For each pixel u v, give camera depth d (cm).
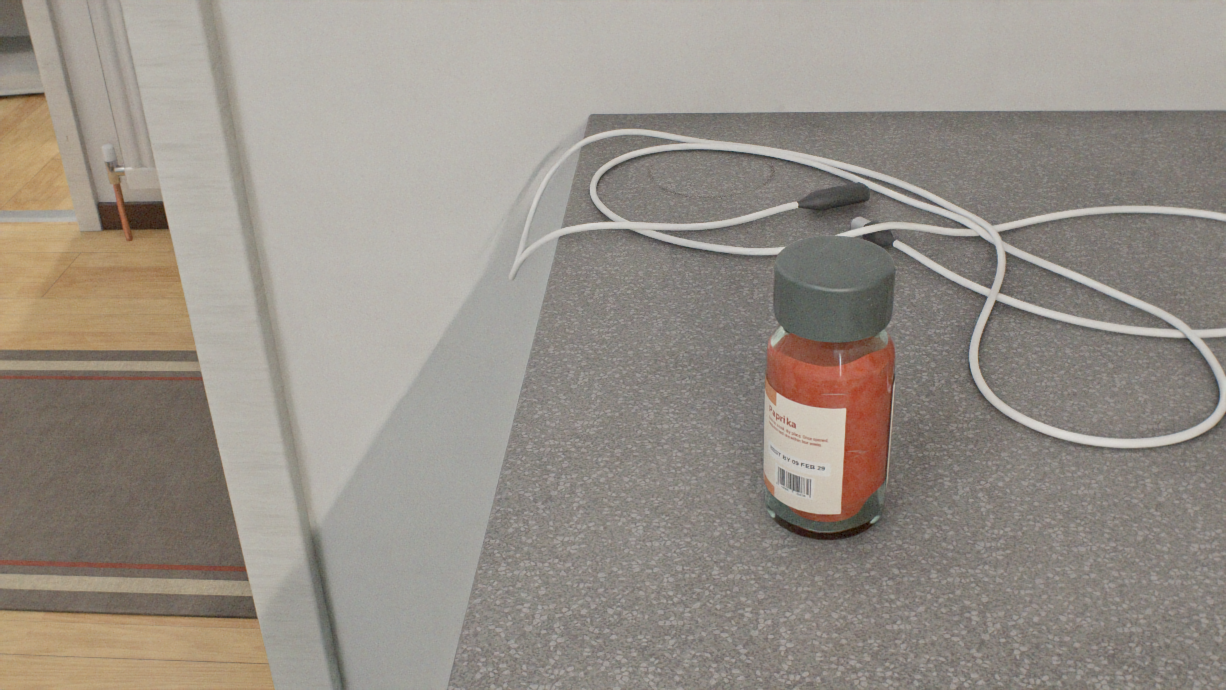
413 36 84.8
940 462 53.5
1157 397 56.7
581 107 86.3
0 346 249.5
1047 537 49.4
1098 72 82.5
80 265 276.2
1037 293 64.5
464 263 92.6
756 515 51.2
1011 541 49.3
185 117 86.5
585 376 60.0
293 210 91.6
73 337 251.1
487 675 44.7
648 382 59.4
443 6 83.7
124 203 281.1
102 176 285.0
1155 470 52.4
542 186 82.0
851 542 49.6
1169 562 47.9
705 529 50.7
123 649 179.4
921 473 53.0
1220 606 45.8
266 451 99.4
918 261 67.7
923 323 62.6
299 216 91.8
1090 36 81.4
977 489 51.9
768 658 44.8
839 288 44.6
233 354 95.4
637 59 84.4
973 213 72.0
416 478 102.1
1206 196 72.7
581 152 81.2
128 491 208.6
